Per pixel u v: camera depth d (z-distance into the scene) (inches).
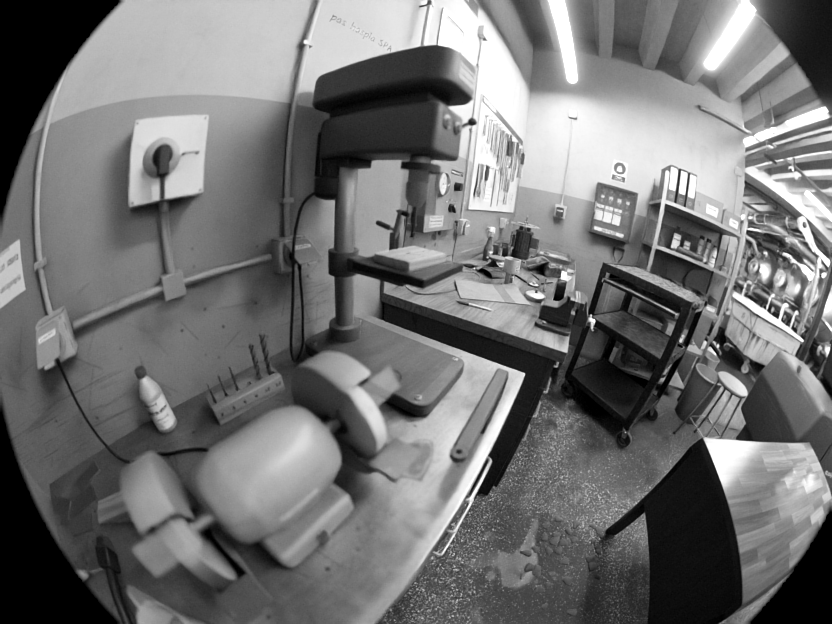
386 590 8.78
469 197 57.98
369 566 9.98
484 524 39.28
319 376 12.19
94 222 6.94
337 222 23.37
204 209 15.39
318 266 28.72
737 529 7.97
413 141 16.13
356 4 15.86
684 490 20.78
